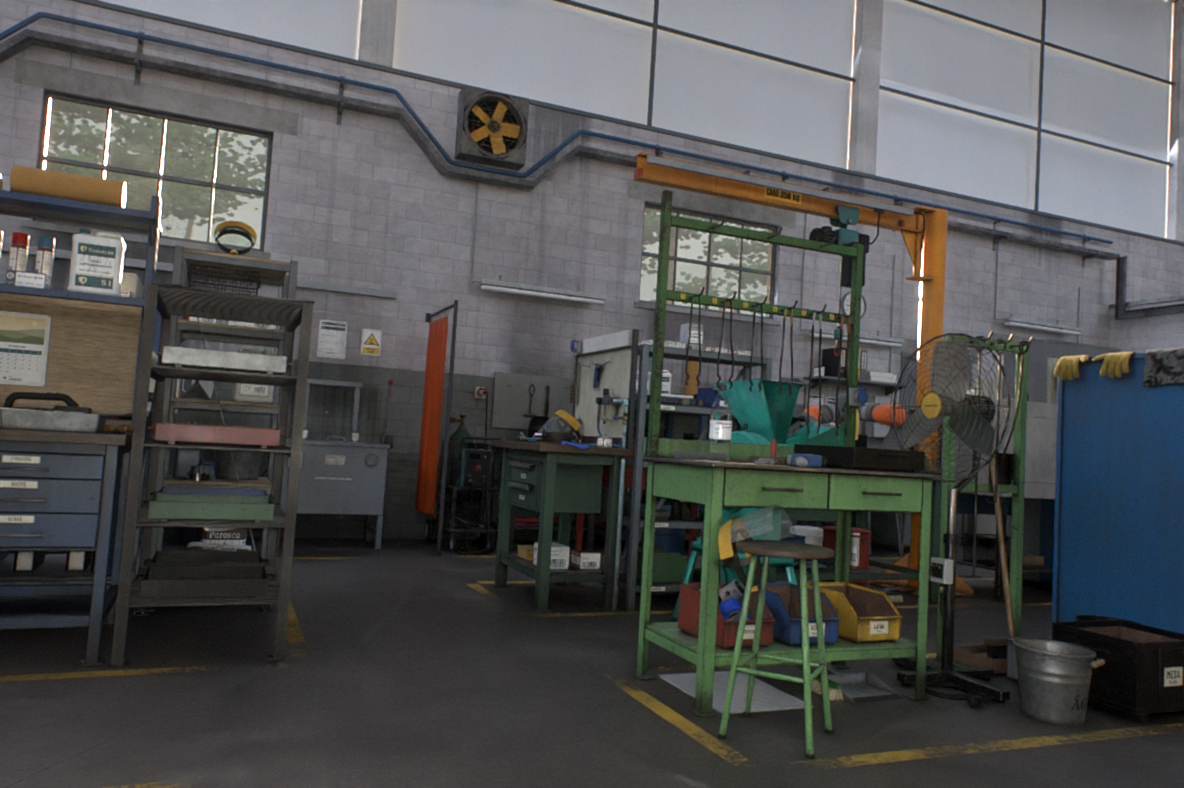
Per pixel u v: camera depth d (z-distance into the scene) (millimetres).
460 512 7216
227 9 7099
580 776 2404
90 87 6578
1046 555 6626
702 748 2686
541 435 4916
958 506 6592
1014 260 10348
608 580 4819
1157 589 3933
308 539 6992
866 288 9459
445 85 7665
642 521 4872
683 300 3567
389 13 7489
